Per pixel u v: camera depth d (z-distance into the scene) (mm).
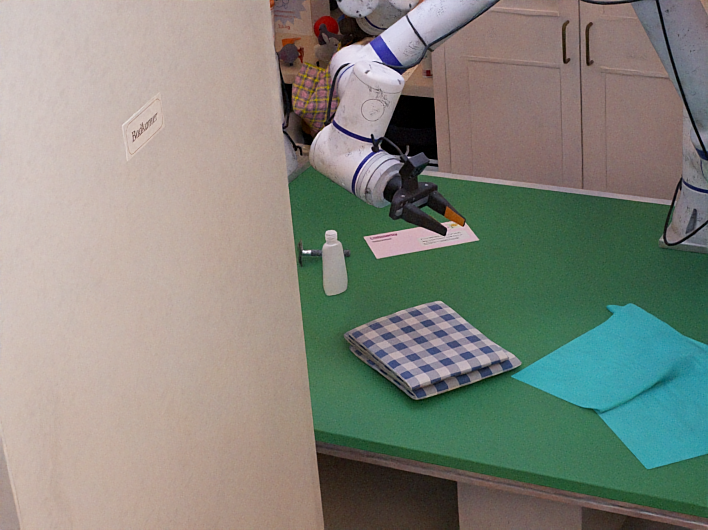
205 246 2175
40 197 1726
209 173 2172
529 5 3919
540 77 3990
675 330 3065
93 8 1815
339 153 3008
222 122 2204
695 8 2974
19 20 1657
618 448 2742
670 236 3421
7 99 1645
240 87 2259
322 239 3579
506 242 3496
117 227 1912
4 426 1681
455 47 4057
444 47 4077
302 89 4260
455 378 2946
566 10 3882
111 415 1927
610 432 2789
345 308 3277
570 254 3421
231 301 2278
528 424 2833
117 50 1881
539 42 3950
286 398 2527
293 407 2561
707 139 3095
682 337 3040
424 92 4175
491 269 3385
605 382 2938
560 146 4045
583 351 3045
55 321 1776
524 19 3941
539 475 2693
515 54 3993
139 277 1980
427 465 2806
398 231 3582
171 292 2076
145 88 1961
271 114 2384
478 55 4039
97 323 1877
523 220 3590
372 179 2971
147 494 2041
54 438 1790
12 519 1724
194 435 2178
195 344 2162
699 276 3286
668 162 3936
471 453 2763
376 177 2968
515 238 3511
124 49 1899
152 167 1996
